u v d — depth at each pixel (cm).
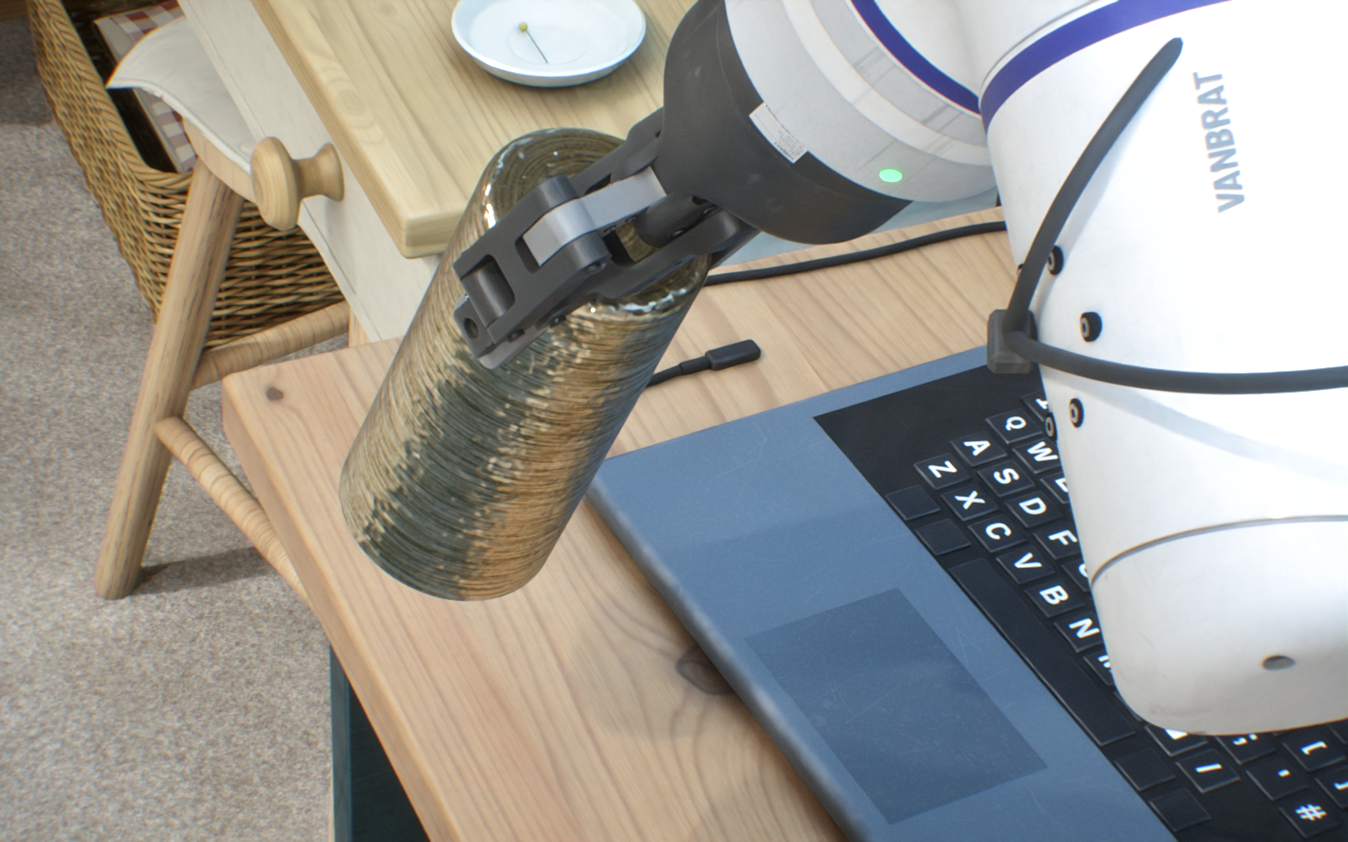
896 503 128.9
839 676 121.9
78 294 261.1
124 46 268.4
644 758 120.6
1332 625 68.7
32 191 270.9
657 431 134.3
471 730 121.3
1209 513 69.9
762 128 86.9
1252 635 69.2
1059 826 116.7
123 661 230.8
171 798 221.3
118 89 272.4
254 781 222.8
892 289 142.0
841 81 82.5
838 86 82.7
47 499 243.0
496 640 124.9
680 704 122.8
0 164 273.5
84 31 278.9
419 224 144.7
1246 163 71.0
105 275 263.0
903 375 135.1
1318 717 75.8
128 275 263.1
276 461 132.0
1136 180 71.8
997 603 125.0
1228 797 118.1
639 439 133.9
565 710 122.3
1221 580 69.6
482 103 151.0
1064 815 117.1
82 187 271.6
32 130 277.3
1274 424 69.6
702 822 118.4
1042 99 73.7
